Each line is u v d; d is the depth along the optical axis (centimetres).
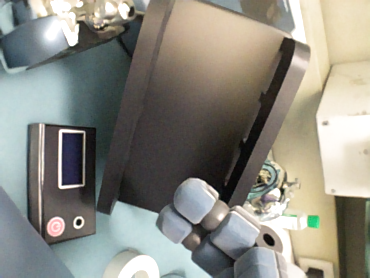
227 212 12.7
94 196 20.7
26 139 19.1
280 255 11.8
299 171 55.5
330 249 63.0
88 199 20.3
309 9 38.8
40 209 17.5
